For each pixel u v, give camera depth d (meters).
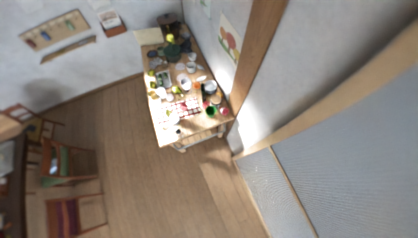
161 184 1.519
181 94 1.186
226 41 0.800
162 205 1.403
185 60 1.402
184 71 1.331
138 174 1.541
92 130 1.728
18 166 0.752
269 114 0.641
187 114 1.118
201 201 1.470
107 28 1.368
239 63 0.726
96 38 1.403
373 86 0.189
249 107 0.826
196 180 1.585
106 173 1.485
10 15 0.671
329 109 0.295
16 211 0.572
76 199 0.984
